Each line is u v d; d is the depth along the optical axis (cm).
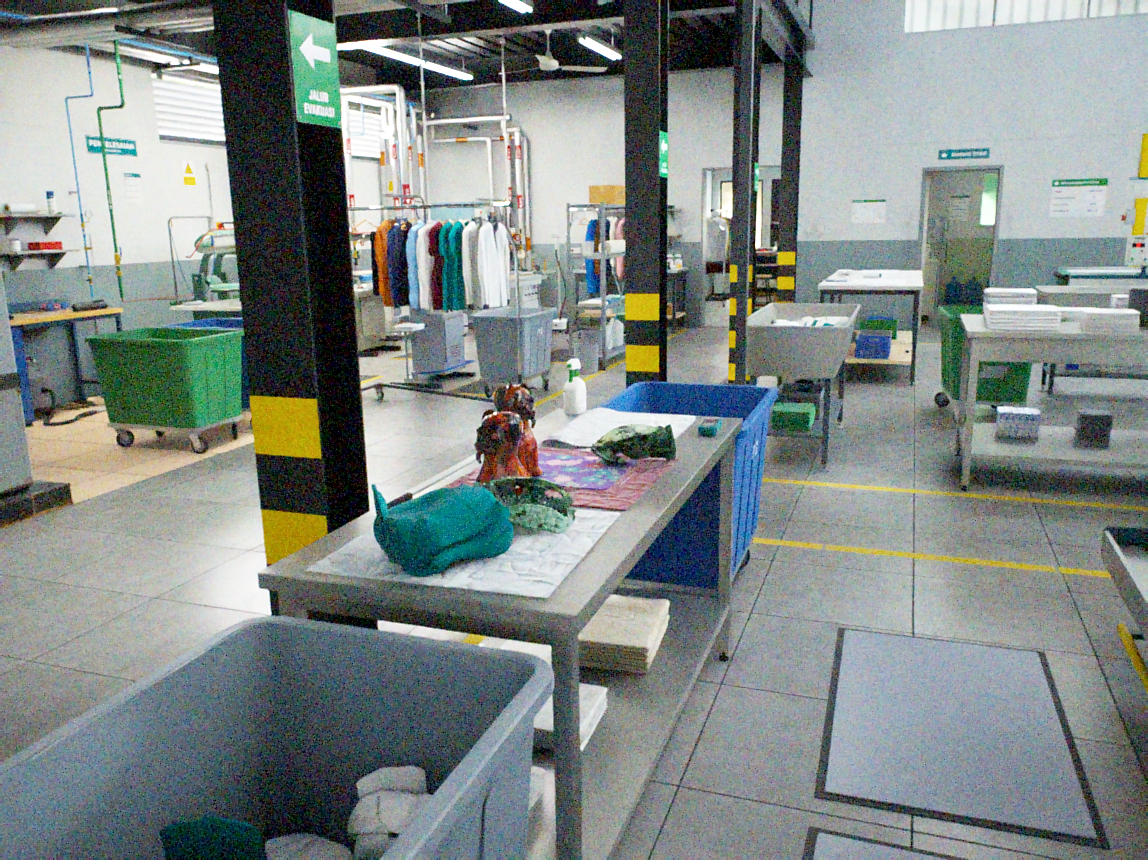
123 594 392.6
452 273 725.5
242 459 617.6
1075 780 249.9
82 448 657.8
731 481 307.6
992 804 240.5
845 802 243.6
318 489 231.6
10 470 496.7
